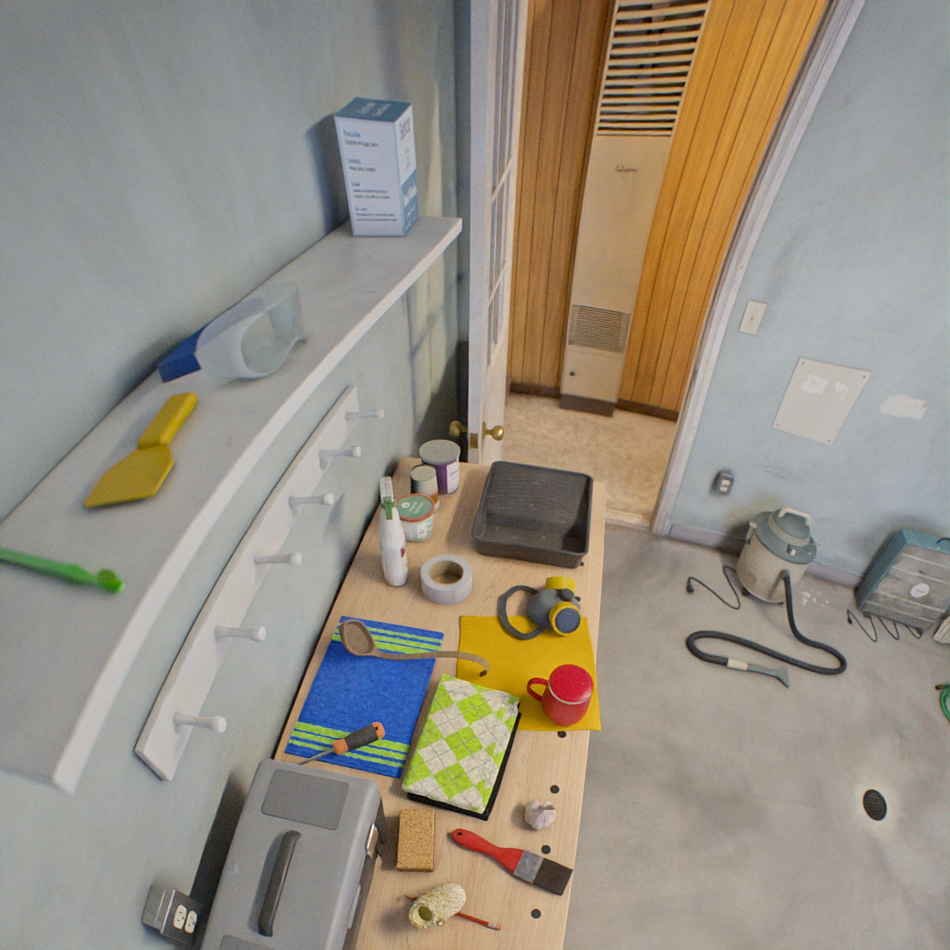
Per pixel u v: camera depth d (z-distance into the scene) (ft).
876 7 3.958
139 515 1.234
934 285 4.884
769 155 4.381
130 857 2.189
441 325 5.574
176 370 1.475
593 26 6.304
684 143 6.783
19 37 1.260
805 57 4.130
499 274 4.822
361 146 2.241
